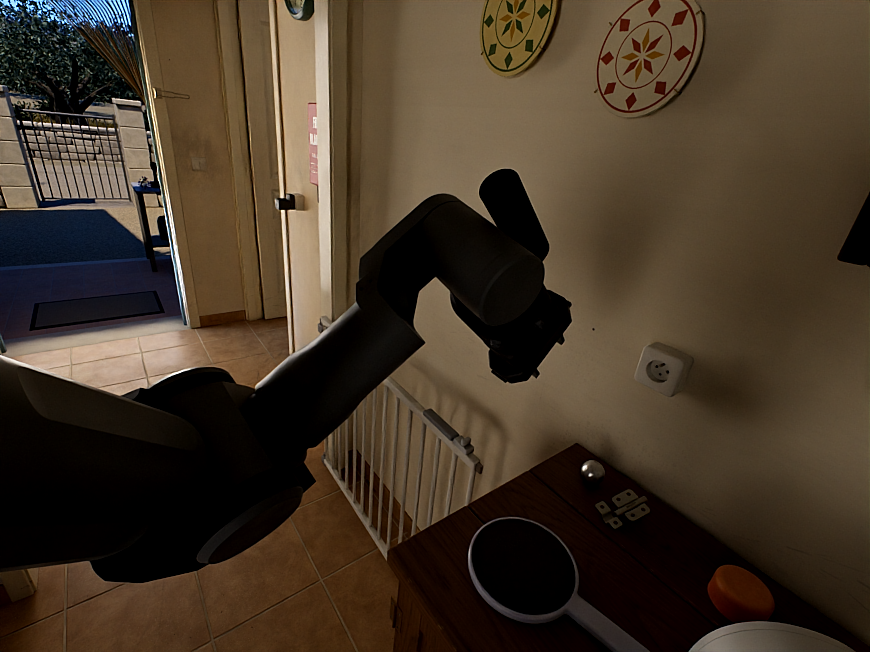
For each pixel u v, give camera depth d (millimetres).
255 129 2686
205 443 293
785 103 540
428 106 1093
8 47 10958
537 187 868
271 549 1519
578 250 819
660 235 692
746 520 667
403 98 1171
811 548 605
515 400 1035
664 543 677
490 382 1098
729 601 569
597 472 760
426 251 353
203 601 1336
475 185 1010
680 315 690
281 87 1850
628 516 693
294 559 1494
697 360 681
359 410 1817
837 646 392
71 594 1313
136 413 239
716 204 621
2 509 158
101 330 2807
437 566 600
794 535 619
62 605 1282
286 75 1783
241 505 277
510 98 881
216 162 2692
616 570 624
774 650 385
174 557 252
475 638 518
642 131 684
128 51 2453
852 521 563
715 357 659
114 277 3675
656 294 714
